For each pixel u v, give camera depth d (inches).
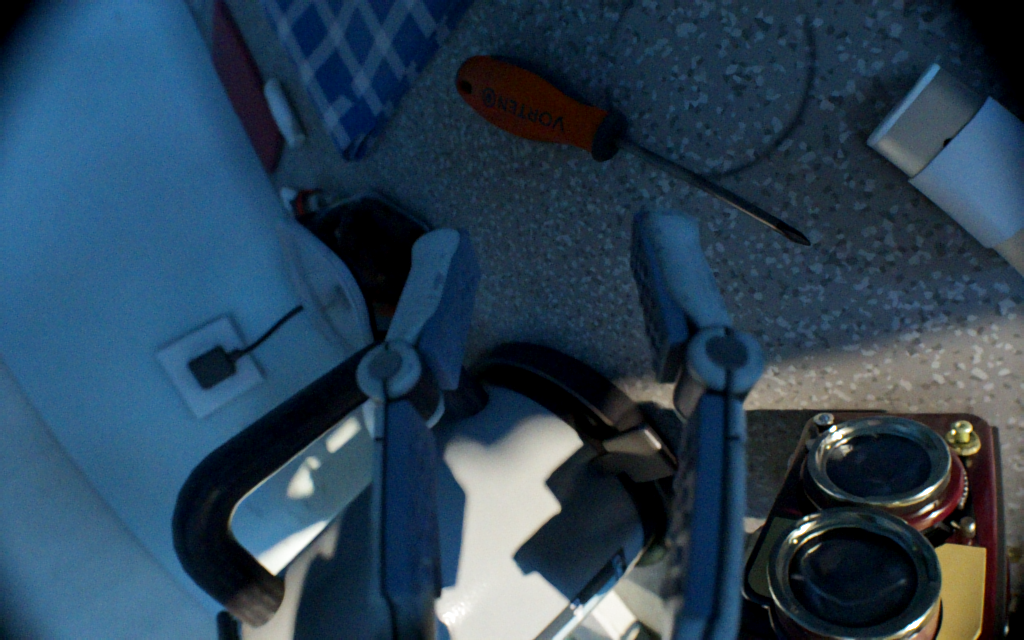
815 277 4.63
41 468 12.25
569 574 6.98
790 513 4.08
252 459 5.96
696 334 2.45
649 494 8.16
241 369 16.63
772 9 3.47
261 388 17.49
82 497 13.14
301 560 7.03
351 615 5.91
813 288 4.71
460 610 6.15
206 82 15.37
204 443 15.99
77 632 12.51
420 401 2.88
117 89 13.22
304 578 6.54
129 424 14.19
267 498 17.59
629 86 5.05
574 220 6.95
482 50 6.31
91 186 13.03
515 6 5.46
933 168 2.89
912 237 3.62
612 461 7.13
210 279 16.08
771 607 3.29
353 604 6.02
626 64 4.91
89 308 13.25
